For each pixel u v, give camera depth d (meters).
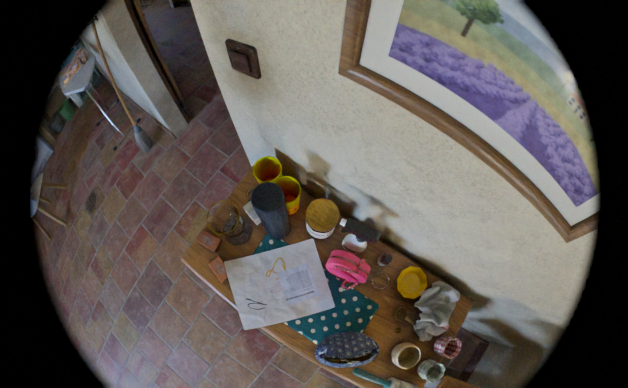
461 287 0.716
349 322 0.667
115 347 1.150
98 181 1.631
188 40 2.282
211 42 0.443
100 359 1.069
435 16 0.180
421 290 0.685
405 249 0.753
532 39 0.120
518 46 0.139
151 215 1.543
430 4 0.171
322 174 0.679
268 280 0.707
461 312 0.668
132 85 1.309
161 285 1.376
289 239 0.754
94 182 1.626
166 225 1.522
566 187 0.198
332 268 0.643
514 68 0.162
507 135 0.232
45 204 1.518
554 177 0.208
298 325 0.661
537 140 0.200
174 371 1.160
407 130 0.355
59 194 1.571
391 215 0.624
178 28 2.428
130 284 1.355
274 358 1.253
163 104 1.448
